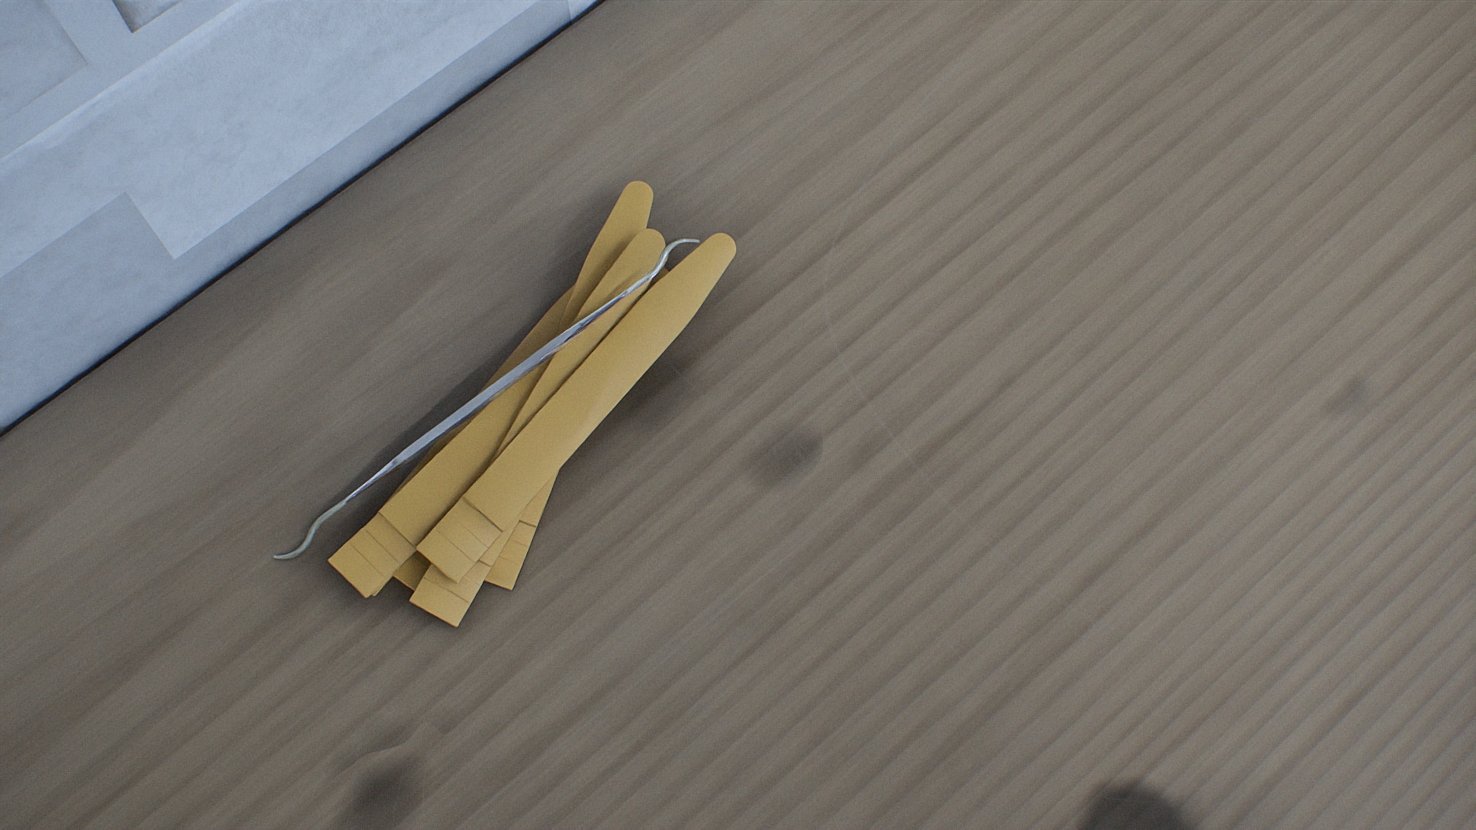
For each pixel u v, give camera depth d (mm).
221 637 463
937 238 512
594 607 468
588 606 468
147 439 484
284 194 505
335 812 447
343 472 481
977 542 477
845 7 542
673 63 533
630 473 483
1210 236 514
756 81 532
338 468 482
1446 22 544
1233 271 510
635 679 461
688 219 513
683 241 481
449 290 503
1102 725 459
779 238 511
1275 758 456
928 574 474
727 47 536
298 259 506
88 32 399
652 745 455
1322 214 518
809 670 463
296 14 446
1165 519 481
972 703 460
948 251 511
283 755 452
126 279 480
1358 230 516
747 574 473
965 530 478
